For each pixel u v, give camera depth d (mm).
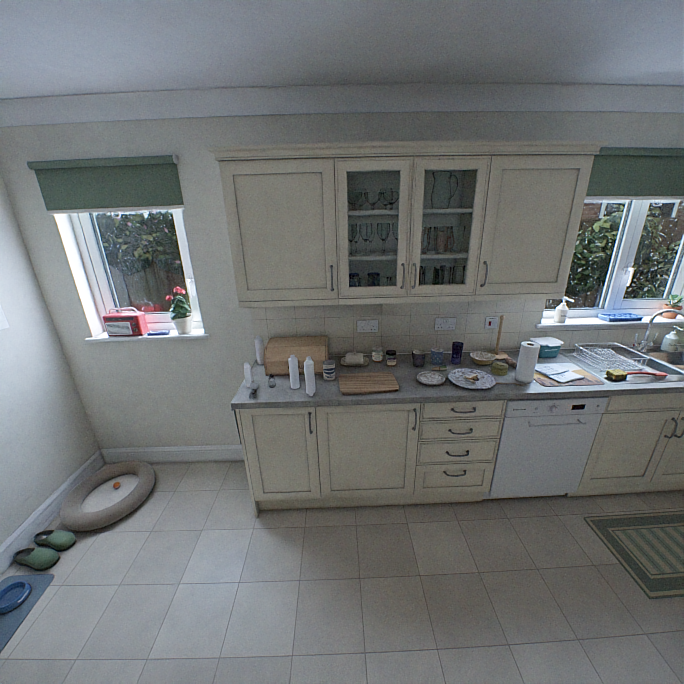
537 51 1330
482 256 1753
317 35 1194
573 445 1914
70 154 1798
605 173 1887
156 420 2462
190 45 1228
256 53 1308
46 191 1850
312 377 1711
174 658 1385
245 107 1732
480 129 1805
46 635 1463
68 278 2053
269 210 1650
